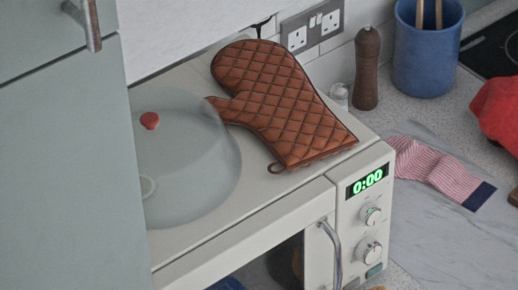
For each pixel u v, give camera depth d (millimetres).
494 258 1866
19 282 1041
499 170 2019
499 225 1920
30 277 1047
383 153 1657
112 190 1056
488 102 1999
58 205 1021
